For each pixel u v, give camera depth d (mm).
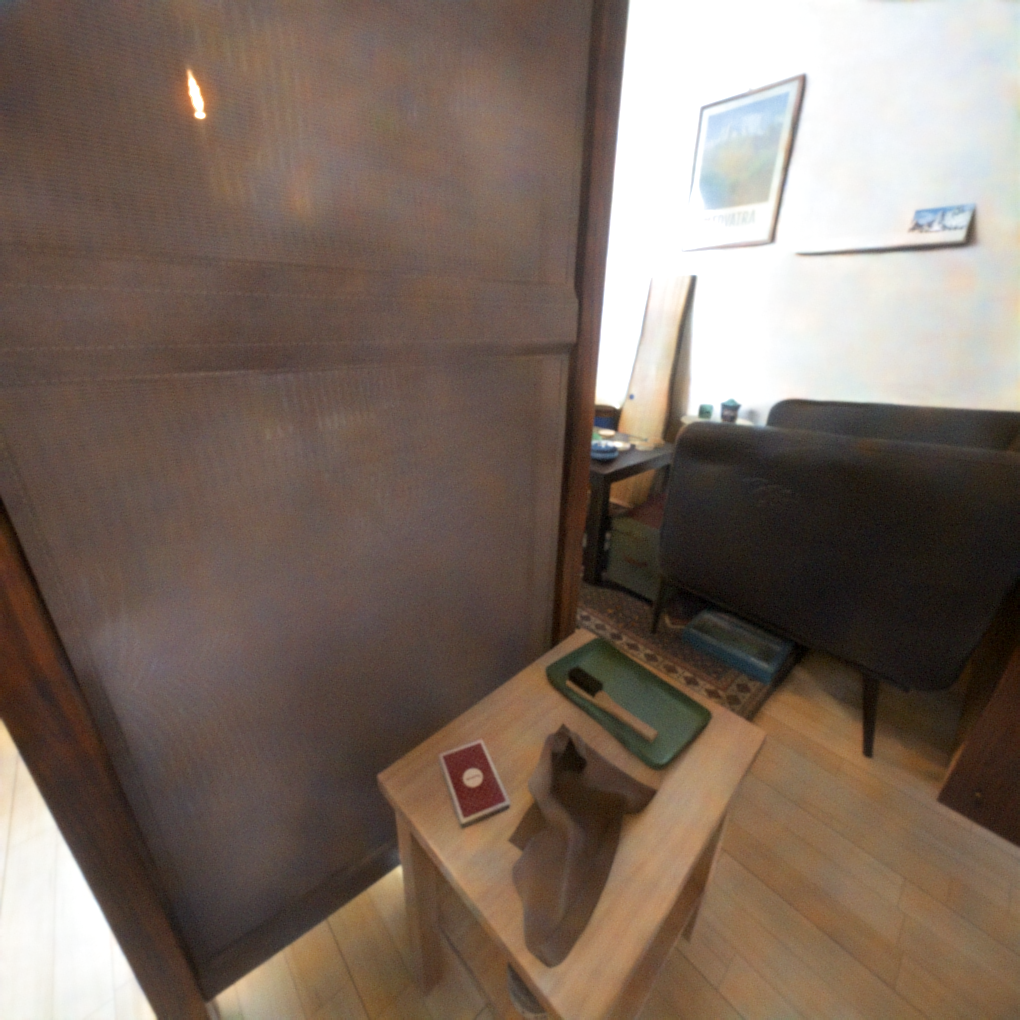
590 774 537
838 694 1243
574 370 641
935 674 910
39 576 367
